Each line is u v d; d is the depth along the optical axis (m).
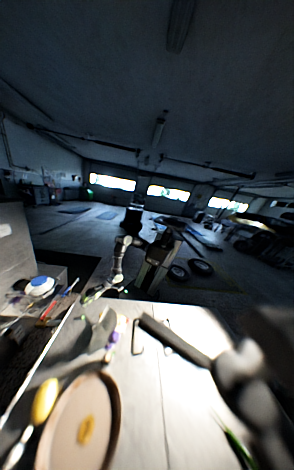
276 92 1.313
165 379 0.427
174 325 0.614
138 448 0.303
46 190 4.303
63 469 0.265
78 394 0.361
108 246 2.465
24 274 0.644
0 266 0.506
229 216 7.165
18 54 1.447
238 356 0.230
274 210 7.773
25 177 3.916
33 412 0.309
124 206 8.427
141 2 0.871
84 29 1.088
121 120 2.428
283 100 1.386
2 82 1.914
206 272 2.062
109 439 0.305
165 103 1.767
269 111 1.565
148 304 0.703
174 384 0.419
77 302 0.636
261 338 0.163
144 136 2.924
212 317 0.699
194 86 1.423
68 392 0.356
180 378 0.436
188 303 1.460
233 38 0.963
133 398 0.375
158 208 8.535
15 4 1.010
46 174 4.685
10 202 0.472
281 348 0.143
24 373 0.731
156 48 1.126
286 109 1.491
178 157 3.927
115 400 0.361
